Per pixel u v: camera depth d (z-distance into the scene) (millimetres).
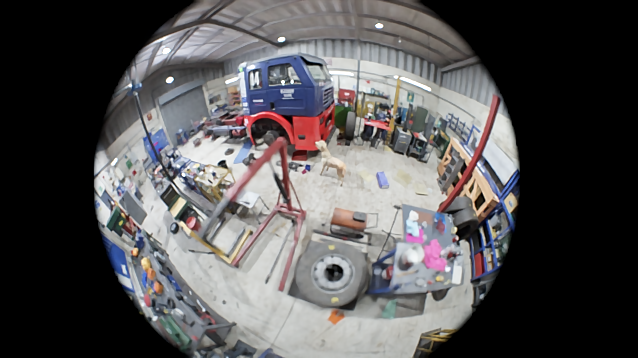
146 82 1850
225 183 2635
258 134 5352
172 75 3375
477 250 975
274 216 2635
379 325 1014
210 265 1807
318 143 2984
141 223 2020
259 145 4657
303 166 3697
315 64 3530
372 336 881
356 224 2012
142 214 2118
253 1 1065
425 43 1735
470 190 1797
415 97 4727
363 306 1349
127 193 1475
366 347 730
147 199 2860
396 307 1180
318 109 2907
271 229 2432
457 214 1395
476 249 1026
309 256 1774
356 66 5002
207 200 2929
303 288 1441
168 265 1396
